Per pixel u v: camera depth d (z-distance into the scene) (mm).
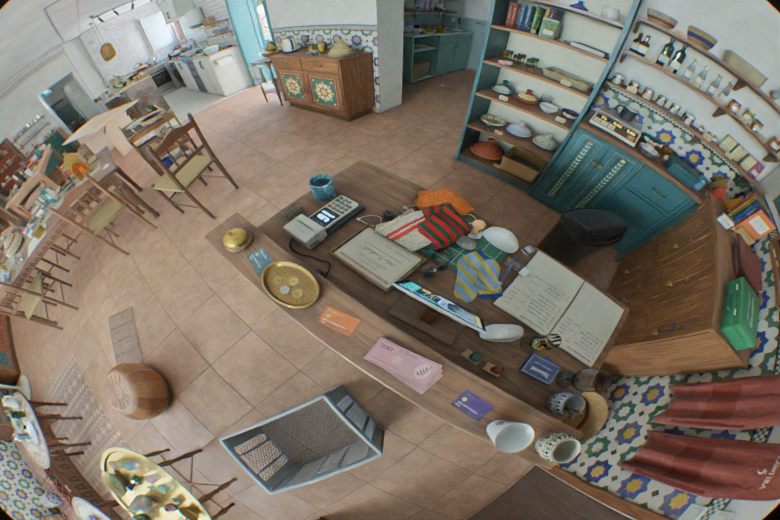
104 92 2739
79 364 1196
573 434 446
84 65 1779
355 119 2497
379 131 2365
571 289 770
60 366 1142
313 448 1101
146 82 2452
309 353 1393
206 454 1012
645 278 1100
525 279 792
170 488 524
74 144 3016
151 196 2050
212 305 1523
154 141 1772
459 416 500
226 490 876
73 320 1387
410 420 1202
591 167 1320
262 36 2476
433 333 714
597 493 465
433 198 923
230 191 2008
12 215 1988
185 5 1577
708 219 747
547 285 780
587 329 701
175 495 520
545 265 815
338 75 1847
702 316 540
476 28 2545
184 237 1789
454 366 561
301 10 1518
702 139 715
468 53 3086
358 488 969
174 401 1181
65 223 1141
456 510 858
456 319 583
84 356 1241
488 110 1791
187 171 1559
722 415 297
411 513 860
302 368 1349
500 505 790
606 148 1140
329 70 1835
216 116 2781
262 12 3160
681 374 692
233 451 788
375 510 876
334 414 1214
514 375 658
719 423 281
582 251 1269
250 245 722
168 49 3058
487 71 1299
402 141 2276
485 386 534
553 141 1549
